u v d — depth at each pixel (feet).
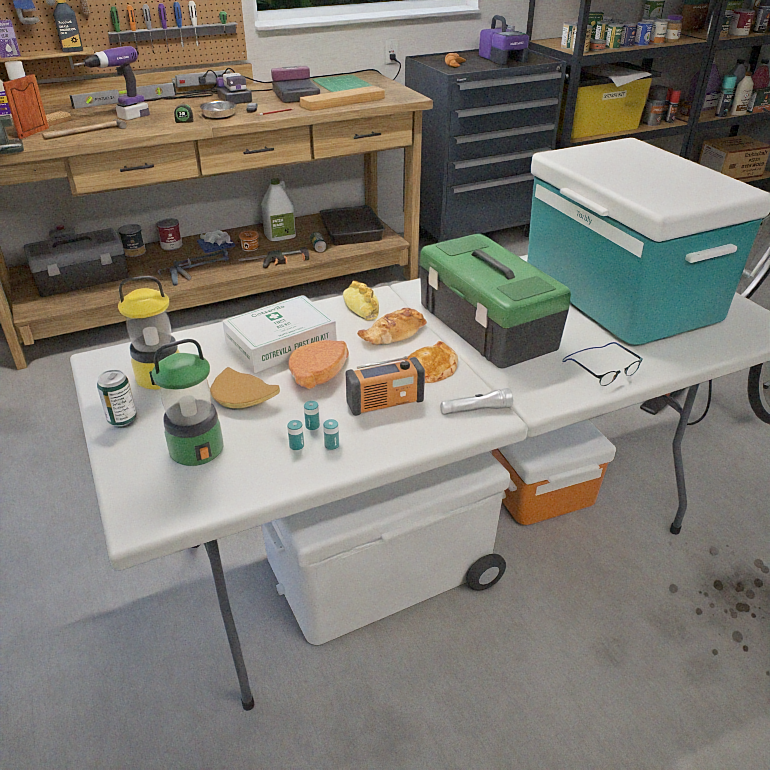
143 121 9.693
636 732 5.914
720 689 6.221
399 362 5.460
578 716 6.026
